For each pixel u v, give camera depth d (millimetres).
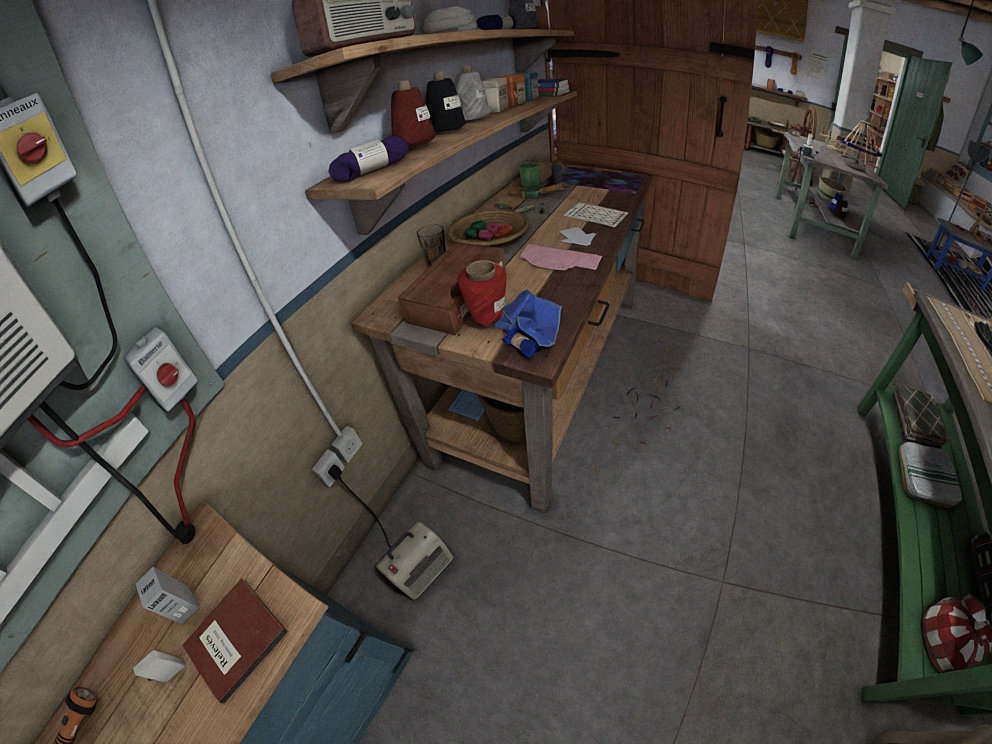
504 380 1047
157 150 491
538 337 957
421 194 1259
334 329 1081
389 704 993
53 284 377
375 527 1477
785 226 2980
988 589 632
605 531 1392
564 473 1586
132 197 480
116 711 387
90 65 314
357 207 987
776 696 843
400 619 1213
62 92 288
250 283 790
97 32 298
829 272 2444
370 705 890
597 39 1555
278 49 619
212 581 623
